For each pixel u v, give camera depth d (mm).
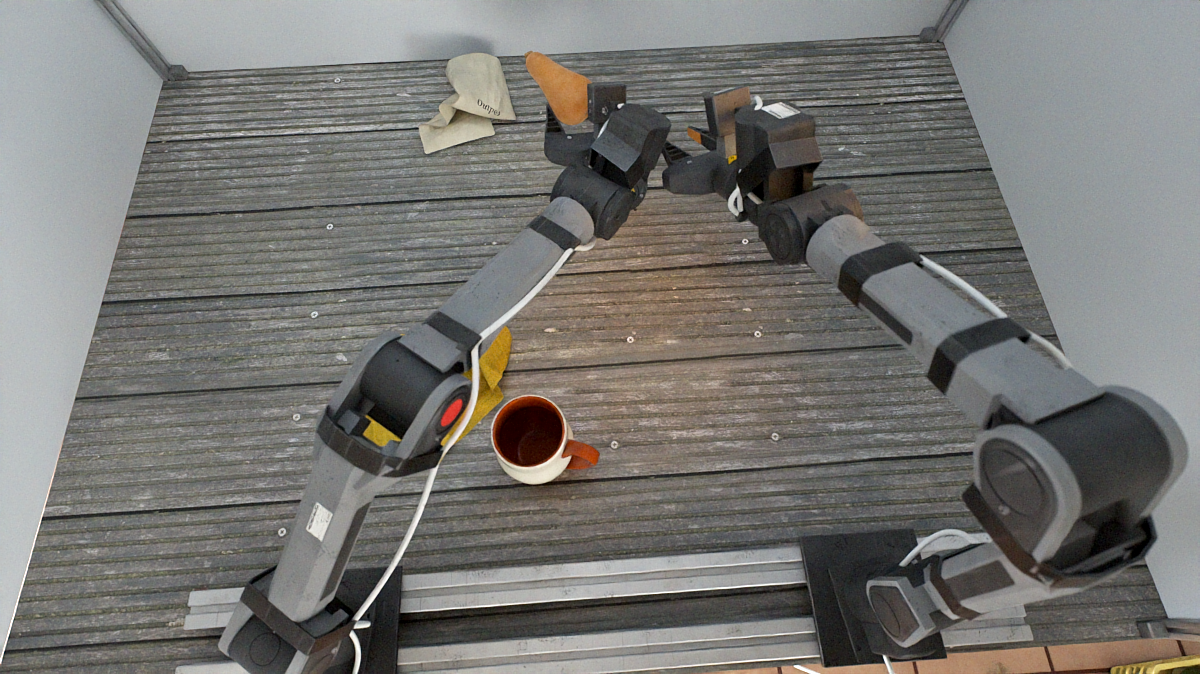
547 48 1060
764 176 544
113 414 818
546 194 956
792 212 524
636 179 663
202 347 855
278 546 753
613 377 839
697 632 680
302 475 786
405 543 536
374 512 768
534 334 863
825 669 1499
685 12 1012
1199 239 657
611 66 1061
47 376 786
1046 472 325
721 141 639
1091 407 346
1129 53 726
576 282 896
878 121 1014
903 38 1087
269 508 770
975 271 904
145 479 784
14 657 706
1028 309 879
